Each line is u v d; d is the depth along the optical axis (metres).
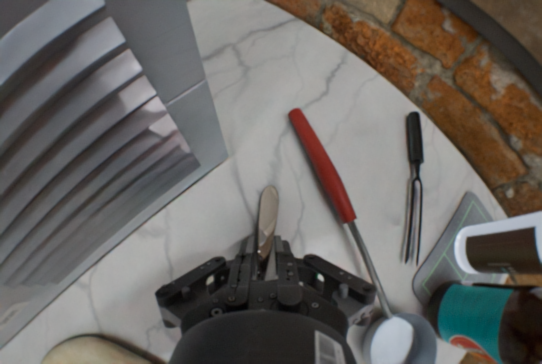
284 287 0.098
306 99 0.254
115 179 0.115
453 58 0.213
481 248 0.148
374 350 0.157
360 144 0.234
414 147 0.217
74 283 0.186
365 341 0.158
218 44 0.293
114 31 0.054
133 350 0.166
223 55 0.284
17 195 0.067
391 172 0.222
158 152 0.123
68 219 0.106
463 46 0.190
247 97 0.256
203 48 0.291
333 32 0.357
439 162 0.226
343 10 0.307
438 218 0.203
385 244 0.197
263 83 0.263
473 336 0.103
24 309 0.129
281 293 0.093
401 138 0.237
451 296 0.145
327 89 0.260
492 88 0.183
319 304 0.093
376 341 0.162
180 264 0.196
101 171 0.101
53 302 0.177
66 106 0.061
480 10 0.135
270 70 0.271
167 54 0.079
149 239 0.203
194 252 0.199
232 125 0.243
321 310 0.089
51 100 0.057
